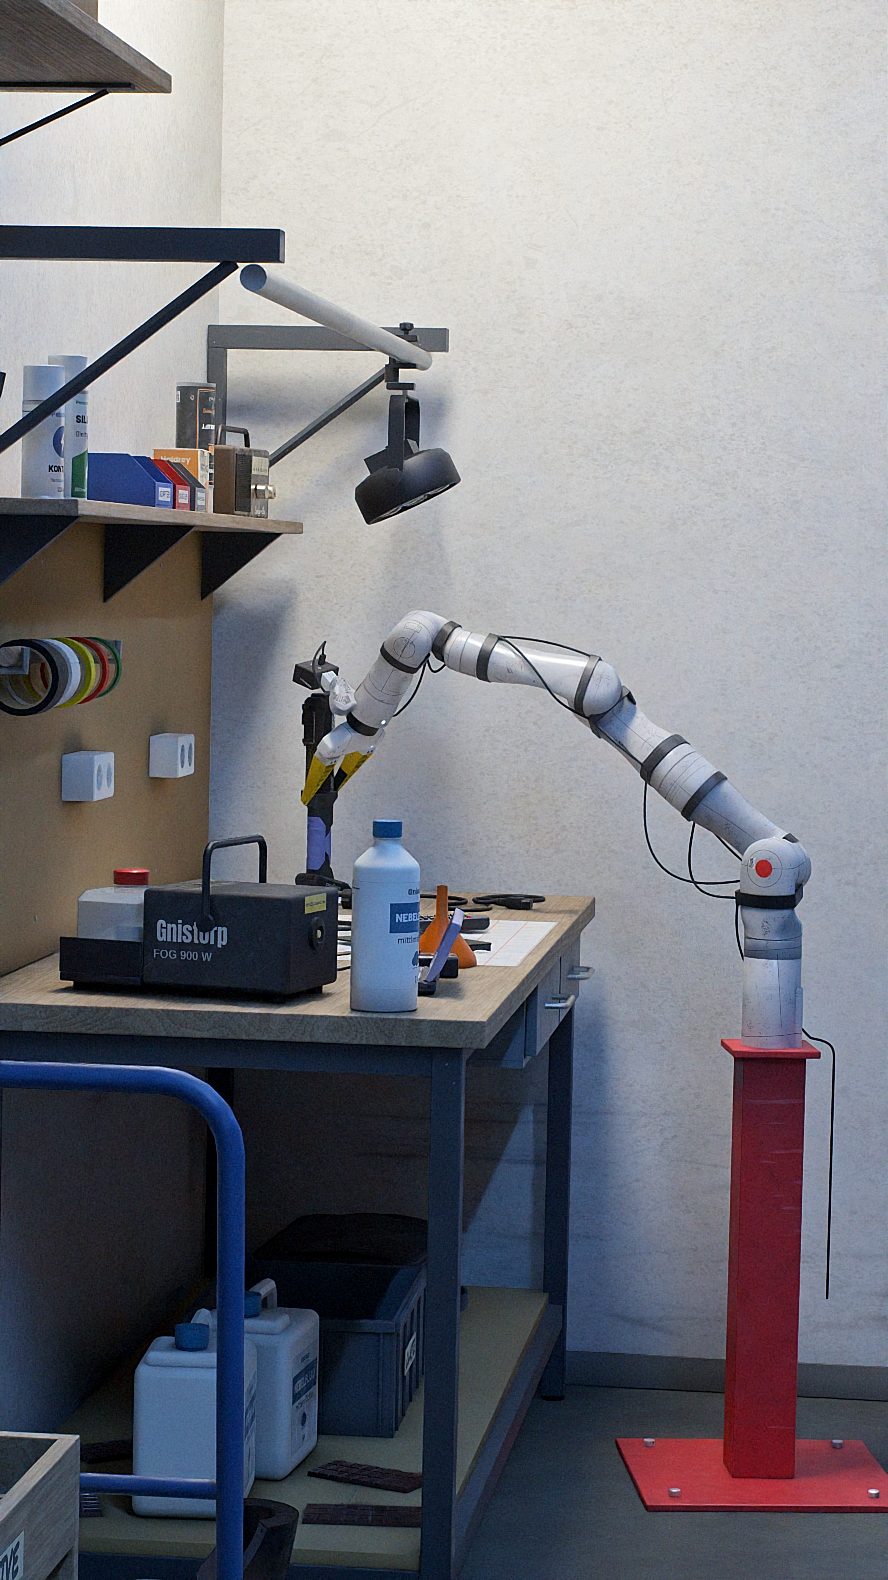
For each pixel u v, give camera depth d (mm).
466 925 5445
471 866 6240
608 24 6127
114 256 4404
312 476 6235
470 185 6172
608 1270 6251
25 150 4803
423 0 6164
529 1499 5488
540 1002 5337
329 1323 5074
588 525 6180
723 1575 5096
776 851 5542
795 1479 5600
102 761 5120
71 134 5071
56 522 4524
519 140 6157
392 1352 5075
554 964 5561
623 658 6186
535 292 6169
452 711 6228
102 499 4960
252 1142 6316
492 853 6234
